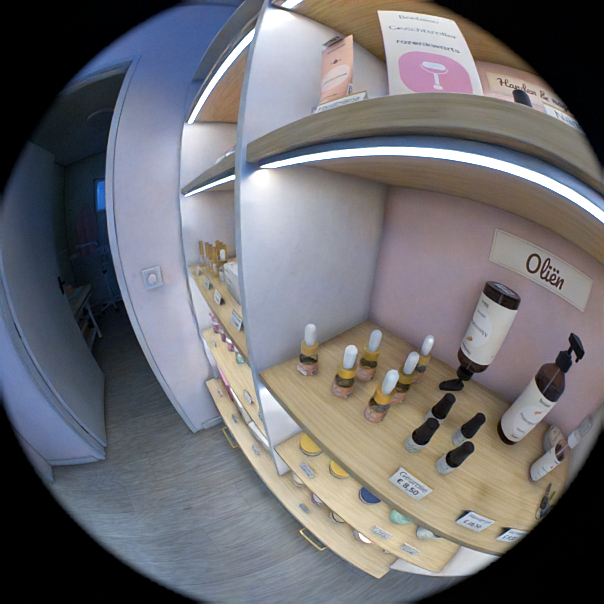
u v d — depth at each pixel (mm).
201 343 930
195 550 319
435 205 269
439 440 187
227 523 562
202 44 265
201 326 851
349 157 147
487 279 232
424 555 113
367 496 291
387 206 340
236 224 210
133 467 668
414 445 172
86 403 715
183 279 768
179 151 539
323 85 141
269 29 81
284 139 122
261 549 442
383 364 325
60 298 732
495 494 82
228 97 358
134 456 746
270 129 171
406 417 229
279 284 265
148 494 547
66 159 839
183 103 432
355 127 79
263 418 369
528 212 115
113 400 1073
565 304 119
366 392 273
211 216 704
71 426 430
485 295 195
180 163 535
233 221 771
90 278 2128
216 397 905
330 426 225
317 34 109
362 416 237
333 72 123
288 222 237
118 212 485
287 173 208
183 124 461
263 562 358
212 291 540
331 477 366
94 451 531
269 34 88
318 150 115
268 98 148
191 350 905
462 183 137
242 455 1004
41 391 281
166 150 504
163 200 590
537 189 52
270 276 252
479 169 80
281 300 278
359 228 322
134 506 410
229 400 901
